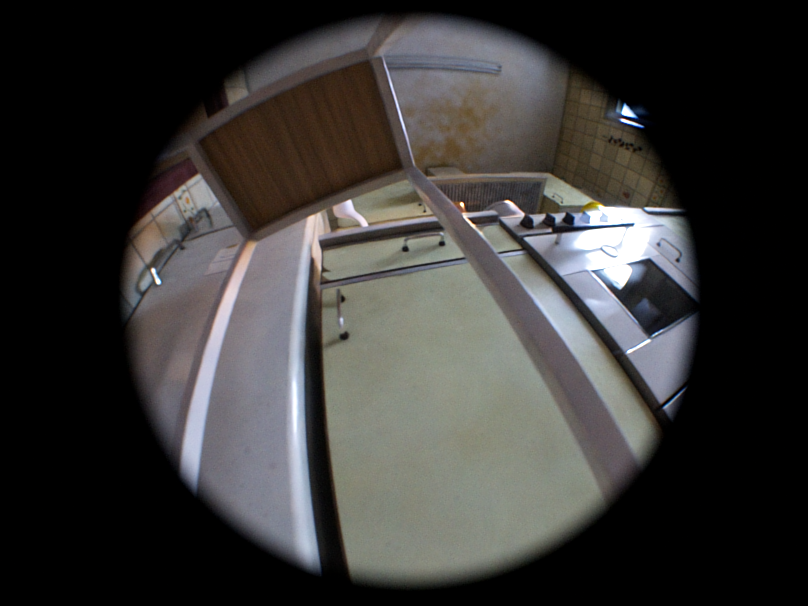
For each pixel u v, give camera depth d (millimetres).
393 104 409
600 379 361
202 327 431
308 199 524
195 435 216
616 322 429
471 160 2277
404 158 493
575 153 2093
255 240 525
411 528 237
